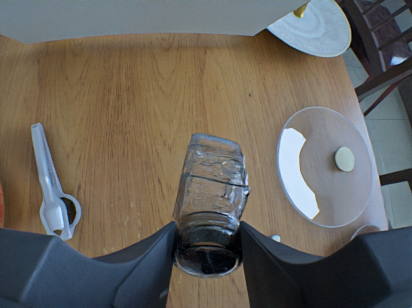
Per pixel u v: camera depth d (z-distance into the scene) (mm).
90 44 349
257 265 91
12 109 298
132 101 335
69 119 311
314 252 322
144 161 315
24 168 281
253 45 405
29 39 291
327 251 326
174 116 340
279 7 249
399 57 872
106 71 341
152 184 309
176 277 282
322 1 439
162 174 315
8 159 279
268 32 422
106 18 265
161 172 316
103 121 320
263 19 297
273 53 408
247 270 112
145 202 301
